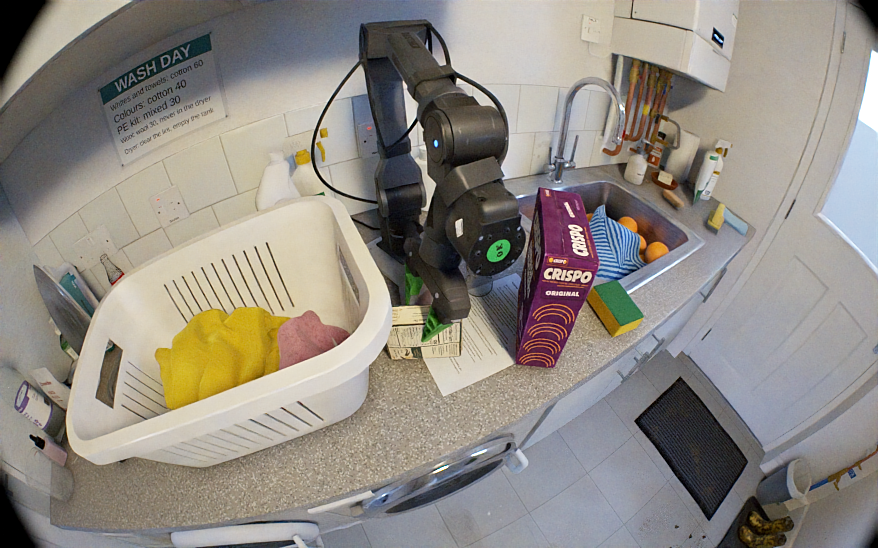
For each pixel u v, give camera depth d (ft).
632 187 3.045
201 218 1.766
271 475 0.998
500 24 1.851
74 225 1.036
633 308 1.560
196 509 0.781
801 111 1.478
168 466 0.886
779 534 1.421
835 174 1.419
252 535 1.330
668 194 2.788
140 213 1.421
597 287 1.668
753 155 2.398
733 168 2.762
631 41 2.054
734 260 3.172
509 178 2.970
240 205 1.895
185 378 0.906
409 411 1.285
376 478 1.052
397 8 1.502
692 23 1.395
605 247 2.565
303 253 1.477
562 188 2.871
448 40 1.818
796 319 2.453
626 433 3.764
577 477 3.373
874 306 1.109
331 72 1.644
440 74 0.849
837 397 1.643
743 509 2.284
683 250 2.185
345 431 1.196
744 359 3.449
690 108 2.999
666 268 1.997
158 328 1.147
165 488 0.796
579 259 0.967
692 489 2.866
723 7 1.279
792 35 1.038
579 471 3.433
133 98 0.948
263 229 1.308
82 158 0.880
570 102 2.344
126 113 0.971
